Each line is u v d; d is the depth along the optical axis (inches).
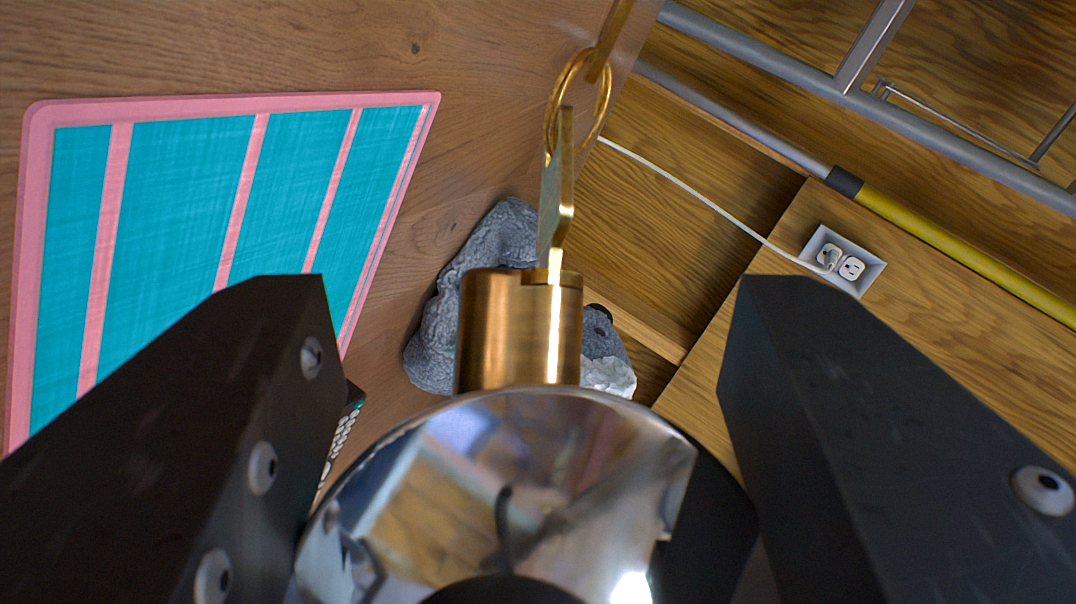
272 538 3.19
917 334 40.85
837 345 3.49
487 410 3.70
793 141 40.83
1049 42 36.78
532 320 4.29
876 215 39.69
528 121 20.97
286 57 10.41
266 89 10.43
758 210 46.22
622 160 48.94
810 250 40.21
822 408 3.11
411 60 13.46
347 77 12.01
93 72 7.77
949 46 38.79
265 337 3.47
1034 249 40.29
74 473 2.73
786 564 3.28
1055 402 38.89
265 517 3.11
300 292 3.81
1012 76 38.00
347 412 18.77
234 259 11.93
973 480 2.77
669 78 40.40
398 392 25.24
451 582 3.52
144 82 8.45
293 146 11.58
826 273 36.49
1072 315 35.64
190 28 8.59
